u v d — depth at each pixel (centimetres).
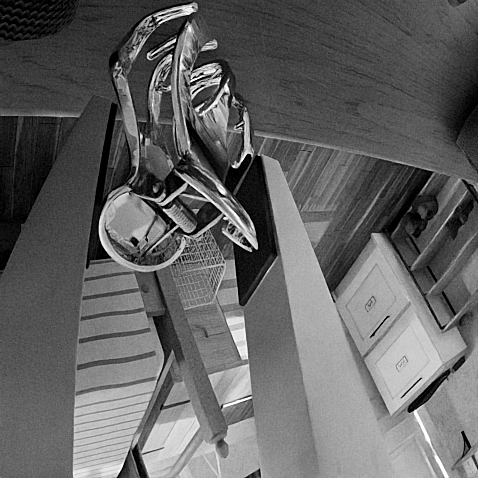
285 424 9.3
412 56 25.4
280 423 9.5
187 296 176.1
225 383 173.0
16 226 117.6
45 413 5.7
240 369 170.6
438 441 265.8
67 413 6.0
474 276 246.3
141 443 182.1
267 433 9.9
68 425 5.9
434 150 35.8
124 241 10.6
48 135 107.2
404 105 28.8
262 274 11.3
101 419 112.6
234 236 11.2
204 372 116.3
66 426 5.8
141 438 181.3
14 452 5.1
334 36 21.2
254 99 21.7
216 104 10.2
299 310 10.1
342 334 10.4
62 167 8.5
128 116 9.2
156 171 10.8
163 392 156.6
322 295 10.8
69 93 15.7
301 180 187.9
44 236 7.4
